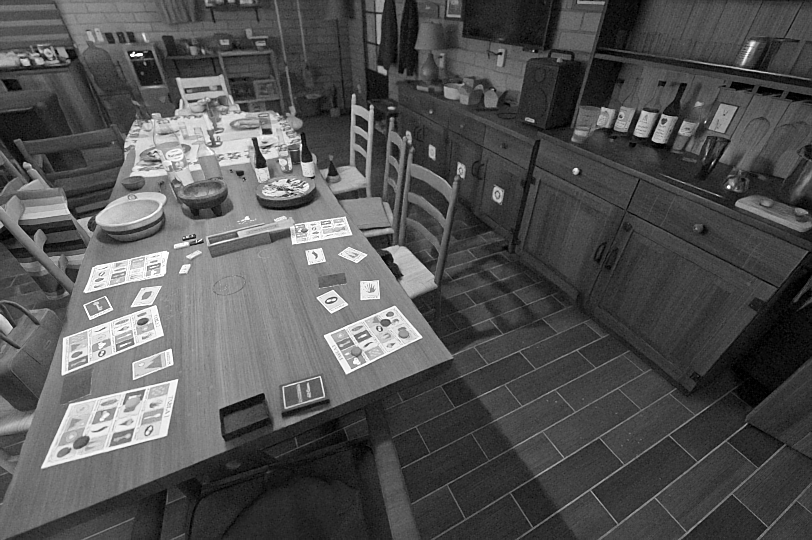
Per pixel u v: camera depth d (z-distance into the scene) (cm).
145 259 125.0
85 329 98.9
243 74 510.3
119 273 118.5
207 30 465.4
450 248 268.9
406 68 384.9
